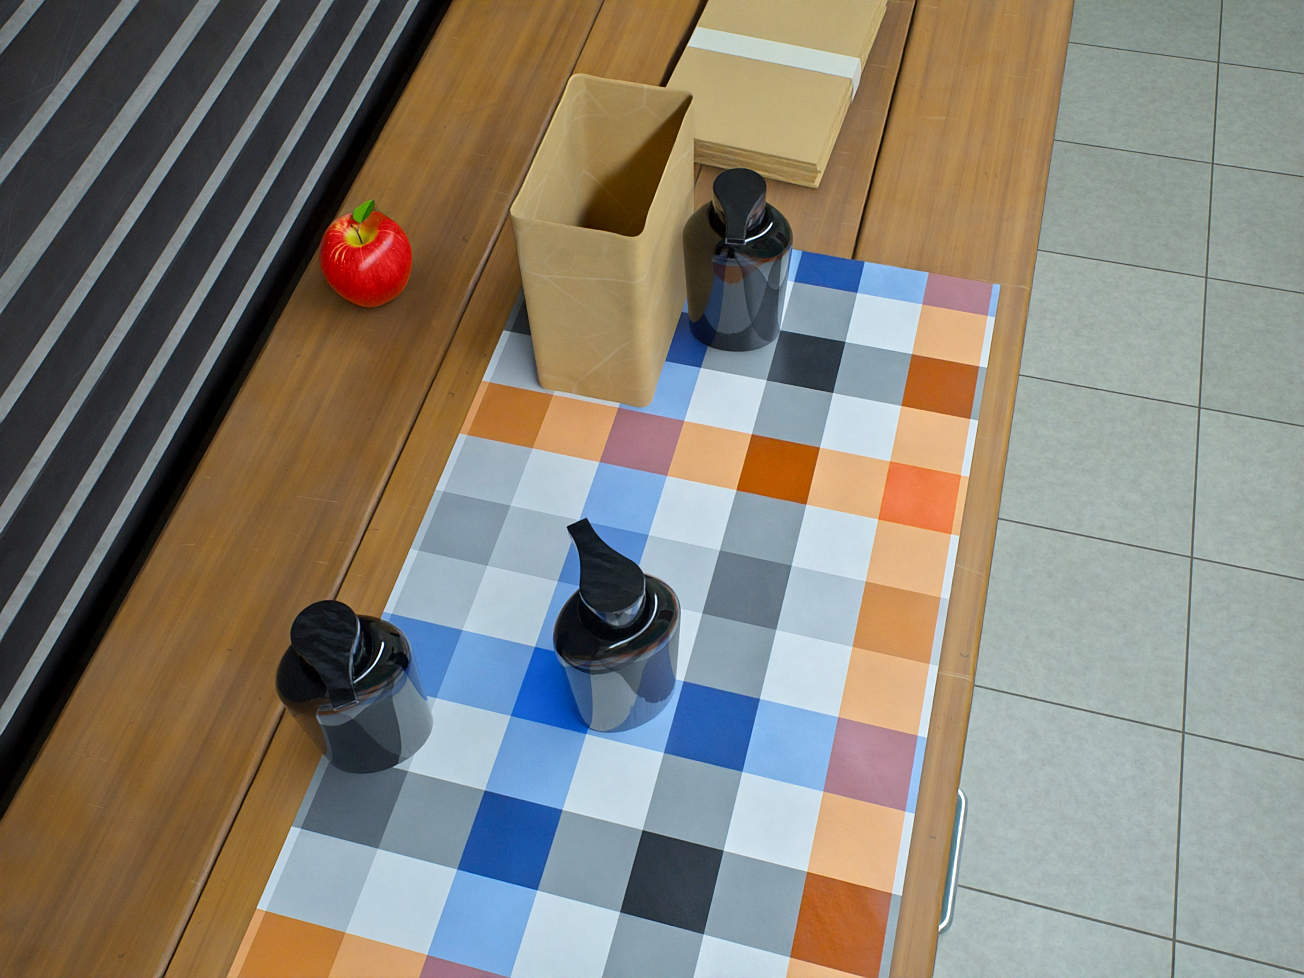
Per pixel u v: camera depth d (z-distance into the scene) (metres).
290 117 1.333
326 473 1.054
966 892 1.765
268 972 0.840
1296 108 2.586
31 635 1.086
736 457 1.049
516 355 1.113
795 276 1.154
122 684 0.956
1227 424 2.175
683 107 1.010
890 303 1.134
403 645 0.828
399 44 1.558
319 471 1.055
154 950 0.851
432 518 1.025
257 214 1.311
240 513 1.035
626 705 0.878
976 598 0.975
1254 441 2.155
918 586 0.980
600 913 0.854
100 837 0.893
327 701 0.802
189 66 1.144
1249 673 1.929
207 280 1.227
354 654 0.784
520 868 0.871
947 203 1.199
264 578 1.001
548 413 1.078
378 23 1.492
